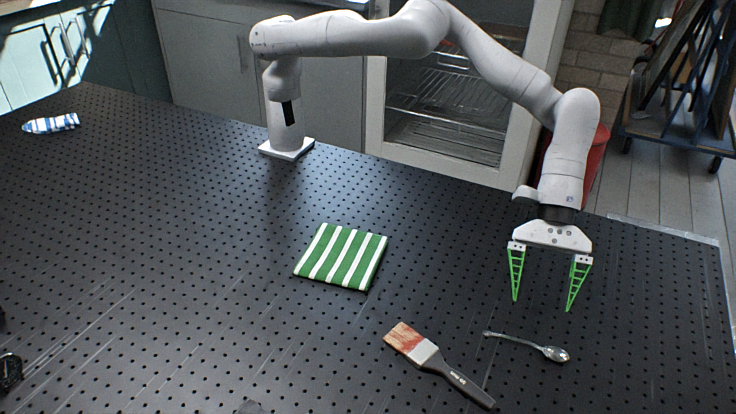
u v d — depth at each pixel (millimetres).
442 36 905
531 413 755
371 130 2115
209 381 785
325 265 989
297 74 1224
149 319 881
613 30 2057
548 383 797
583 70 2190
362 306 918
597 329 888
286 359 821
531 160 2303
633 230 1117
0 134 1391
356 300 929
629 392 788
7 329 856
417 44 879
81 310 893
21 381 776
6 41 1825
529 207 1177
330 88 2112
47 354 817
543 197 849
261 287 950
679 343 867
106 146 1353
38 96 1988
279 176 1256
